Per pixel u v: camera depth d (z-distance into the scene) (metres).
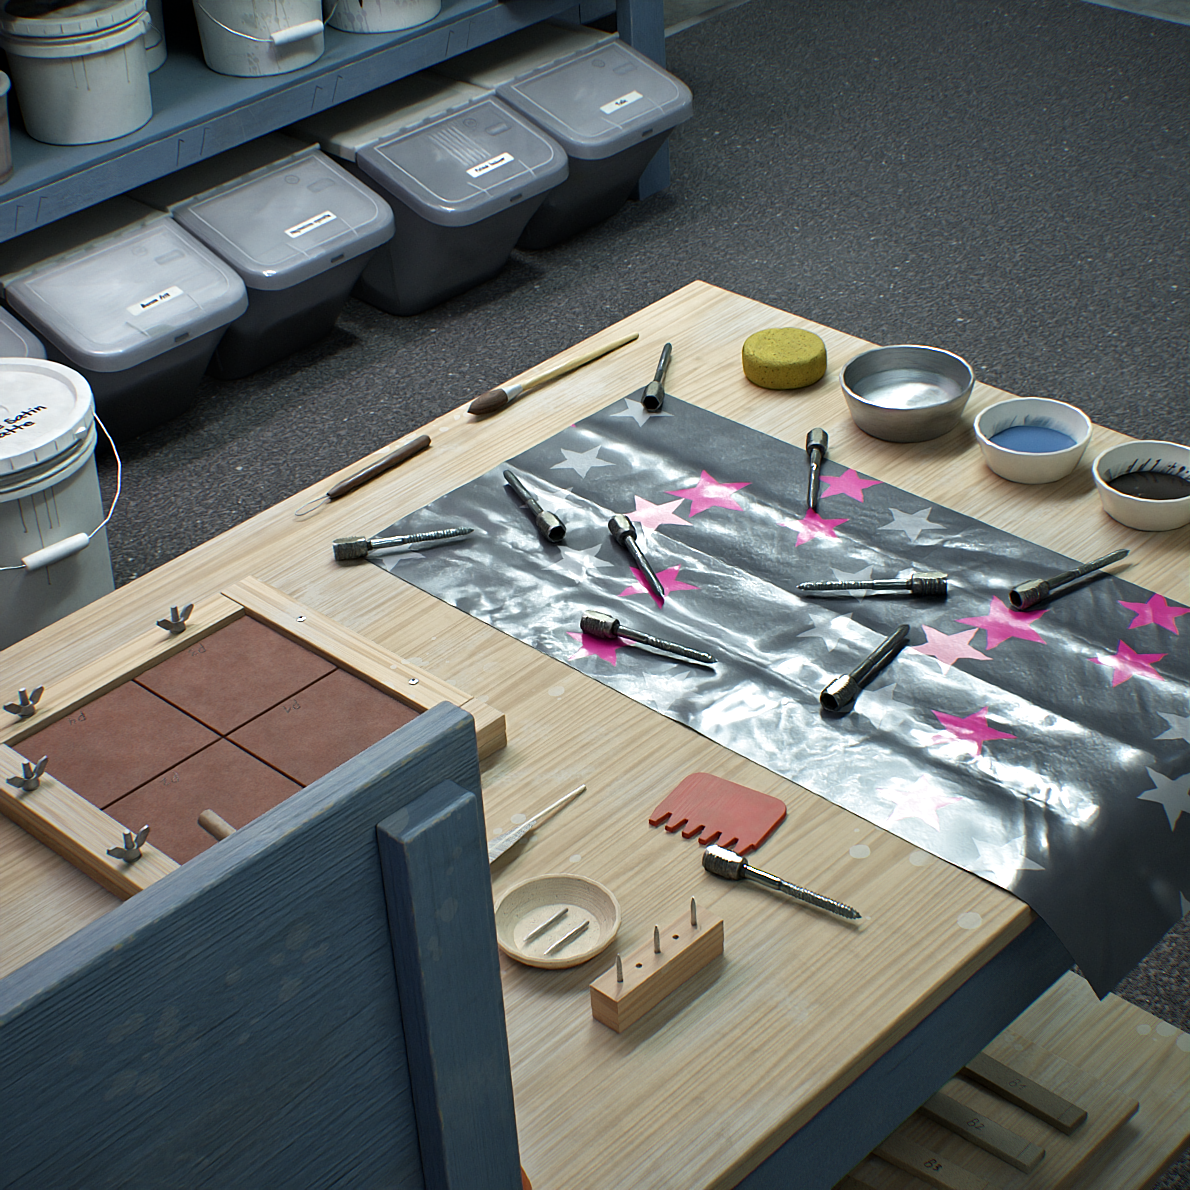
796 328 1.988
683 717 1.574
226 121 3.622
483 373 3.822
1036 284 3.979
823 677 1.603
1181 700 1.557
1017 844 1.443
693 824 1.475
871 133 4.566
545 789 1.521
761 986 1.355
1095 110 4.599
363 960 0.945
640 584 1.713
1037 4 5.114
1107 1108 1.972
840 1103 1.378
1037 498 1.787
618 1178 1.239
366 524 1.810
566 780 1.528
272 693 1.594
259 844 0.879
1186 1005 2.519
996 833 1.454
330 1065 0.954
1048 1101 1.968
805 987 1.353
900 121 4.608
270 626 1.663
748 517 1.785
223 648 1.643
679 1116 1.274
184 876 0.866
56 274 3.796
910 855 1.445
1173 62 4.786
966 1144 1.947
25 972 0.827
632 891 1.432
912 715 1.561
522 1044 1.327
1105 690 1.575
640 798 1.507
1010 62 4.837
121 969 0.843
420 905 0.928
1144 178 4.317
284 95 3.689
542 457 1.880
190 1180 0.914
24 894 1.462
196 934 0.865
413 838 0.910
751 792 1.499
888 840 1.458
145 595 1.743
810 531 1.762
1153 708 1.554
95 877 1.465
